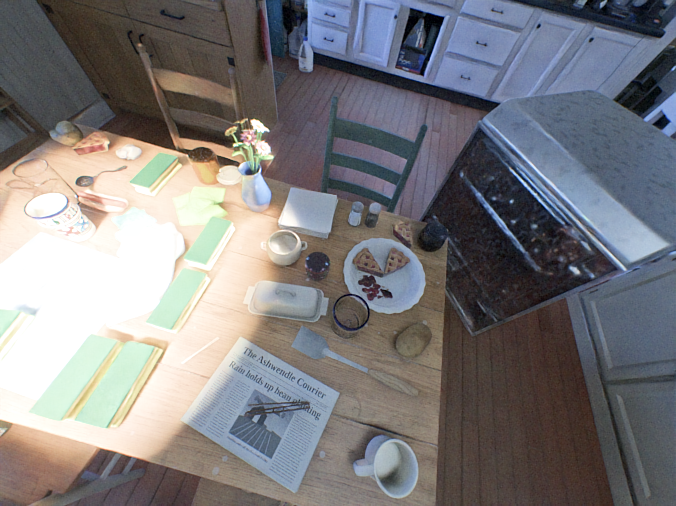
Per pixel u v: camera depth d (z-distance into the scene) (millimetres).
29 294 625
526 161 948
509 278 1154
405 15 2352
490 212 1158
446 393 1350
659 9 2179
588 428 1354
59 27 1592
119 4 1404
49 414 489
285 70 2769
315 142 2229
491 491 1164
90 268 676
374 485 531
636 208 773
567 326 1644
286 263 723
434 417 608
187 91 1001
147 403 550
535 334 1585
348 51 2687
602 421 1337
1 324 551
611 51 2221
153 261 683
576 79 2425
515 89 2600
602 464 1279
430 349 688
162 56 1587
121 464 1048
